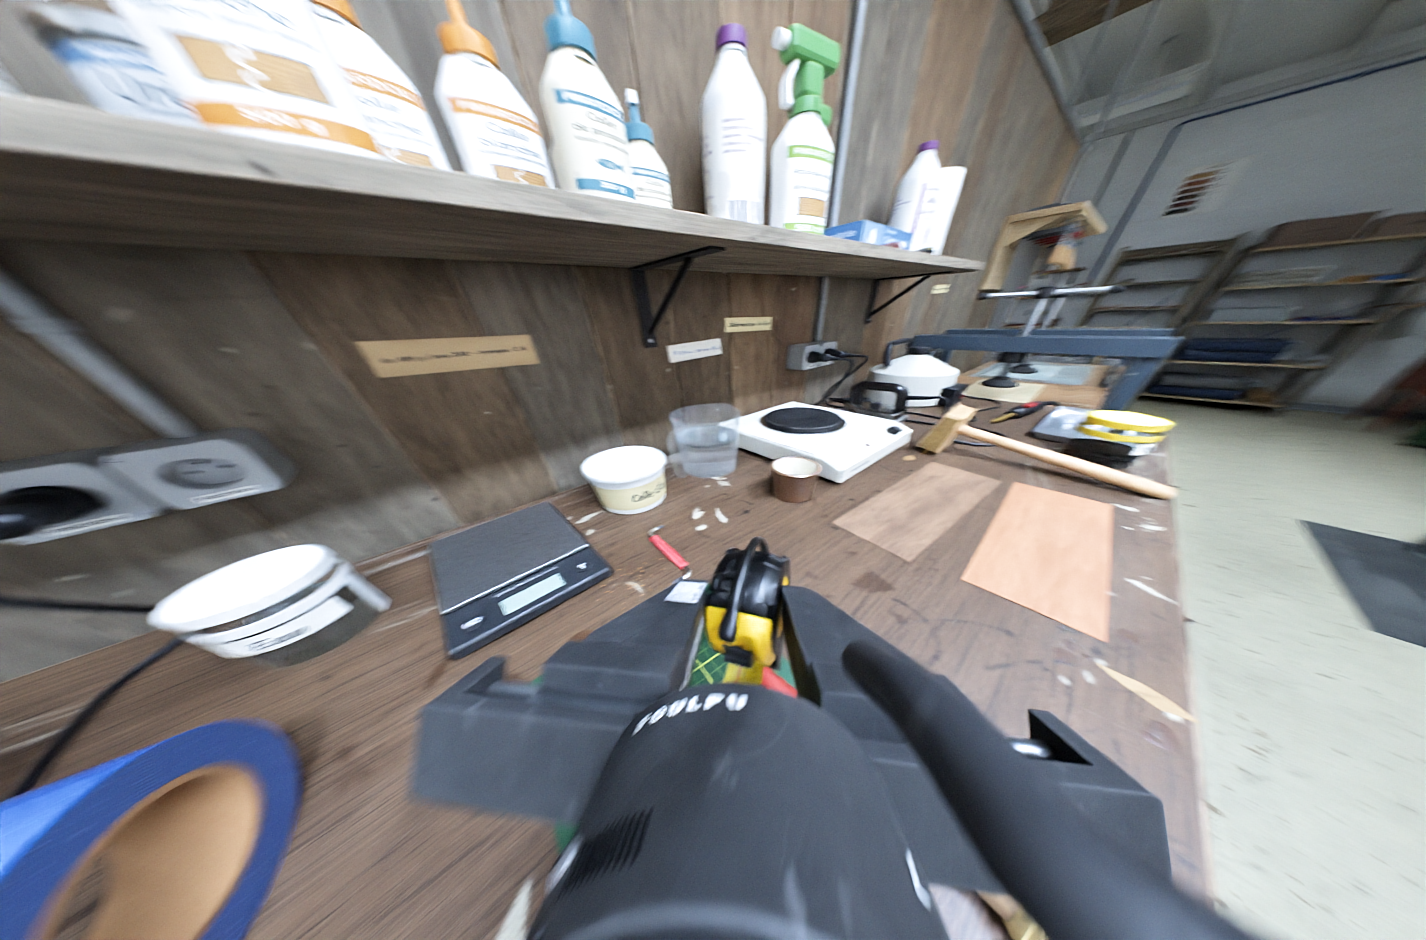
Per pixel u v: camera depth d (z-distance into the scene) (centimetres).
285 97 16.1
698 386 66.0
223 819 17.0
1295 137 225.3
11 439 24.7
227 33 14.6
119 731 23.8
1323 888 55.6
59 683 27.4
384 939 15.2
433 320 36.7
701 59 42.1
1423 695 80.6
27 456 25.3
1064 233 127.1
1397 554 121.9
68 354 23.7
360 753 21.9
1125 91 204.0
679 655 9.1
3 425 24.2
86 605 22.7
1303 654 90.8
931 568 34.8
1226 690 83.6
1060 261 135.9
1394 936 51.2
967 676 24.6
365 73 21.9
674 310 55.2
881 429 61.1
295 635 26.3
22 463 24.2
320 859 17.6
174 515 31.1
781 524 43.1
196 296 26.9
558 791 6.9
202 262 26.4
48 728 24.2
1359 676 85.1
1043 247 162.5
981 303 158.5
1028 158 119.8
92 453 25.7
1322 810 63.8
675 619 12.0
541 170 29.4
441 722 7.3
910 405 87.7
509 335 41.9
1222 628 98.9
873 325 100.6
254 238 24.1
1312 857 58.6
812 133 38.3
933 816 6.0
